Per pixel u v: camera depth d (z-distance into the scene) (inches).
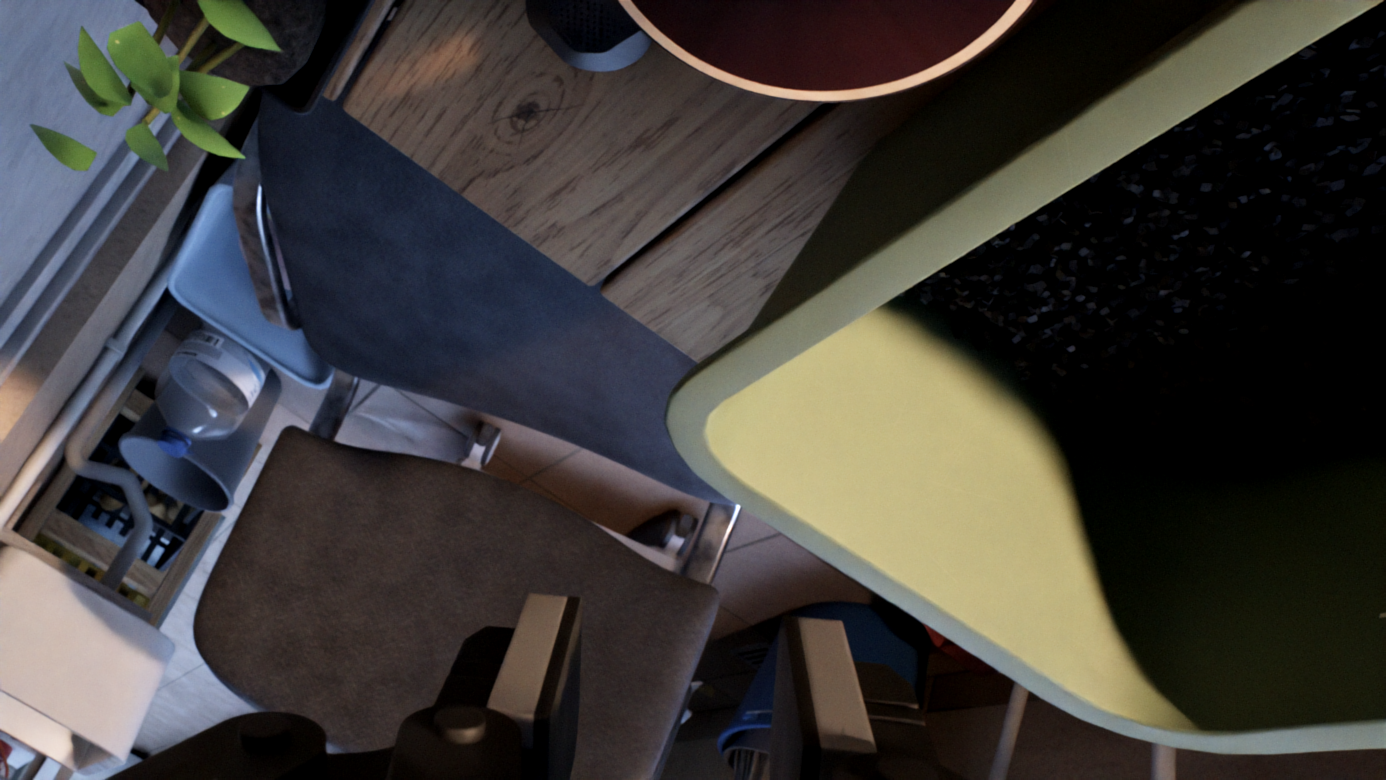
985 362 15.12
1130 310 13.54
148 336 90.93
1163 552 15.08
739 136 15.10
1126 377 14.57
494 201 18.14
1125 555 15.10
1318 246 12.37
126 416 107.33
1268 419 14.01
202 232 72.34
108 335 74.12
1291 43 7.51
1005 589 14.61
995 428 14.98
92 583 78.01
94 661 75.02
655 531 89.93
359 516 49.93
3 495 71.11
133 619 76.82
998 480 14.86
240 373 83.44
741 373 12.33
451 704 4.96
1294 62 11.27
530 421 48.40
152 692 76.65
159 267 79.54
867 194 12.90
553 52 15.32
